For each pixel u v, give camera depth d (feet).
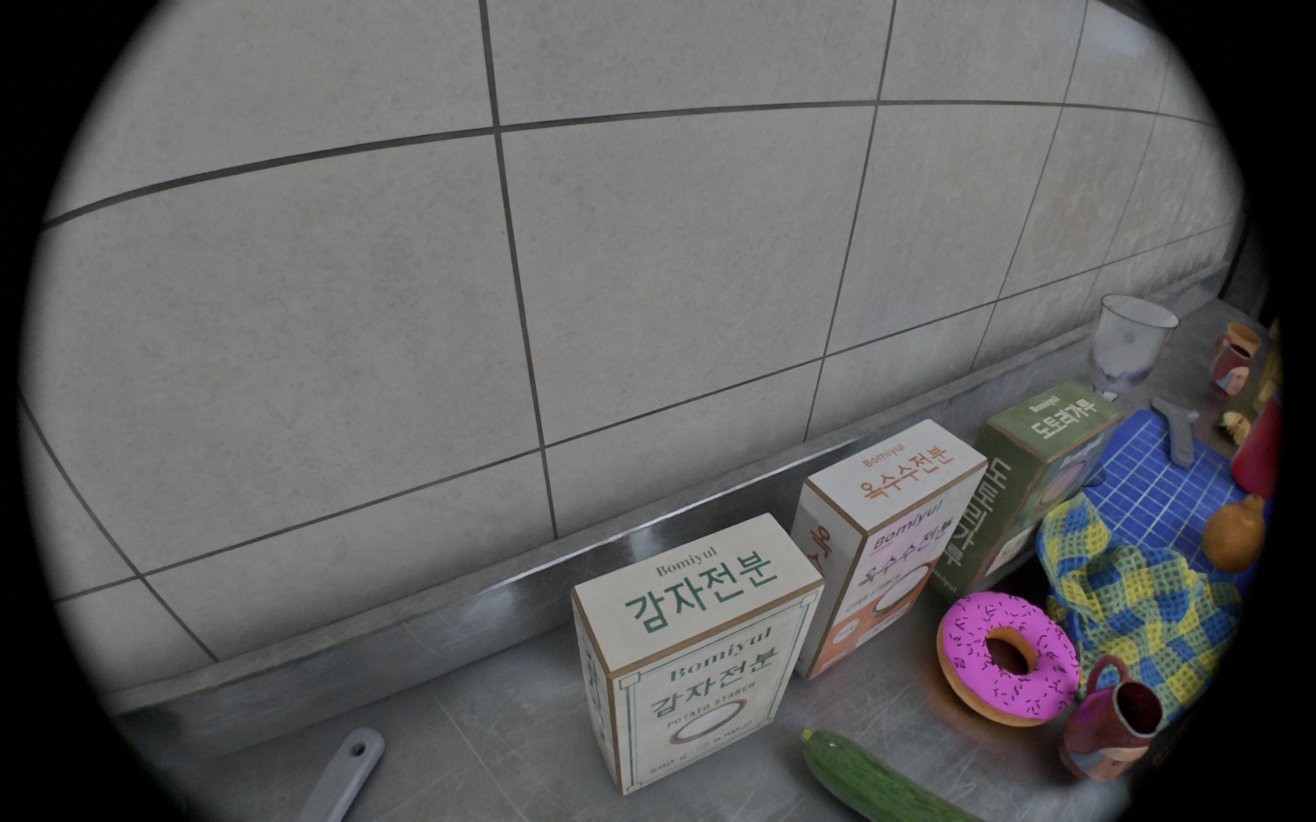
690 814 1.040
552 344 1.072
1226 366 2.129
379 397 0.959
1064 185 1.659
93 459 0.756
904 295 1.542
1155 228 2.258
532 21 0.751
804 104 1.043
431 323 0.932
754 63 0.948
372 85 0.702
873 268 1.411
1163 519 1.629
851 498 1.000
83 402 0.709
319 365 0.876
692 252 1.112
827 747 1.037
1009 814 0.998
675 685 0.838
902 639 1.351
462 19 0.709
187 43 0.565
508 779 1.089
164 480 0.838
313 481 0.981
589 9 0.777
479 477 1.166
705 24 0.869
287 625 1.129
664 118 0.929
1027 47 1.242
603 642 0.773
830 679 1.272
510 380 1.071
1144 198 2.033
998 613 1.283
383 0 0.652
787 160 1.098
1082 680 1.204
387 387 0.956
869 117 1.135
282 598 1.085
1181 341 2.625
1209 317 2.884
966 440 1.978
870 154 1.194
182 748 0.996
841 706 1.218
